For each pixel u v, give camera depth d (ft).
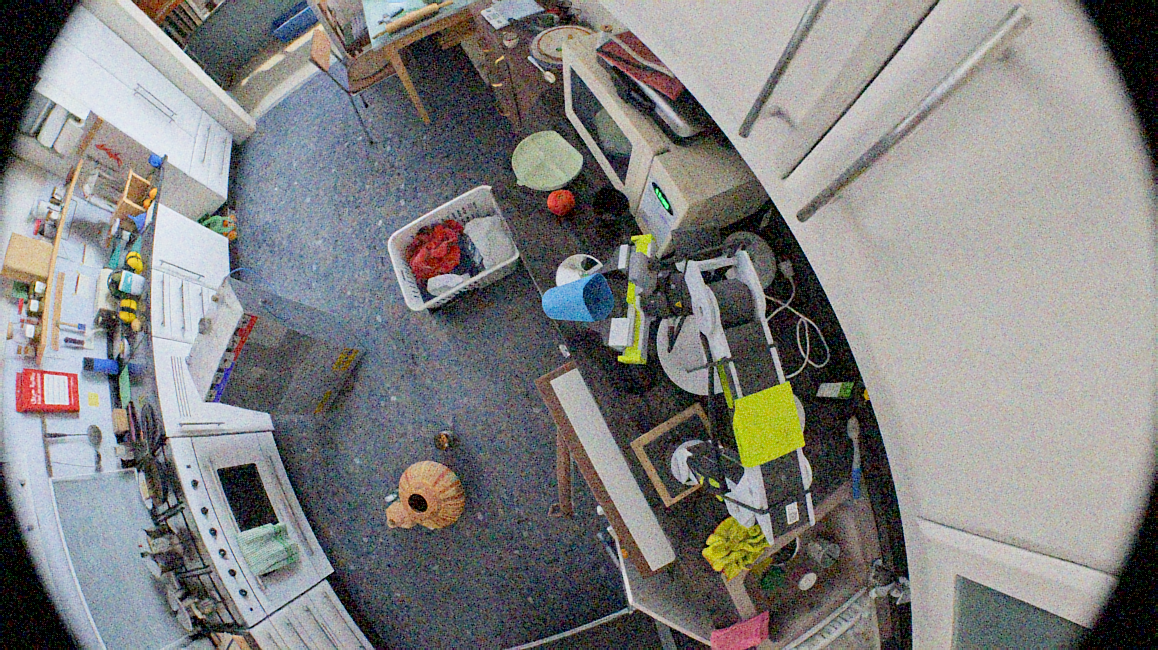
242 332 3.144
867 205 0.796
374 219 6.075
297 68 7.041
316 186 6.243
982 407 0.558
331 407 5.528
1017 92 0.206
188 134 4.190
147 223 3.026
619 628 4.249
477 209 5.621
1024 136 0.239
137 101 2.296
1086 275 0.186
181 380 3.365
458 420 5.519
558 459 3.423
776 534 1.037
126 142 2.316
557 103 3.093
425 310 5.795
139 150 2.720
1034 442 0.360
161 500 2.357
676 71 1.386
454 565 5.112
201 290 4.316
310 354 4.319
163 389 2.898
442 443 5.131
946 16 0.257
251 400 3.860
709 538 2.454
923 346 0.765
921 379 0.804
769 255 2.791
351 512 5.223
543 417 5.531
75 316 1.799
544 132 2.940
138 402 2.583
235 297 3.049
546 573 5.110
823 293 2.573
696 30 1.015
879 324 0.937
